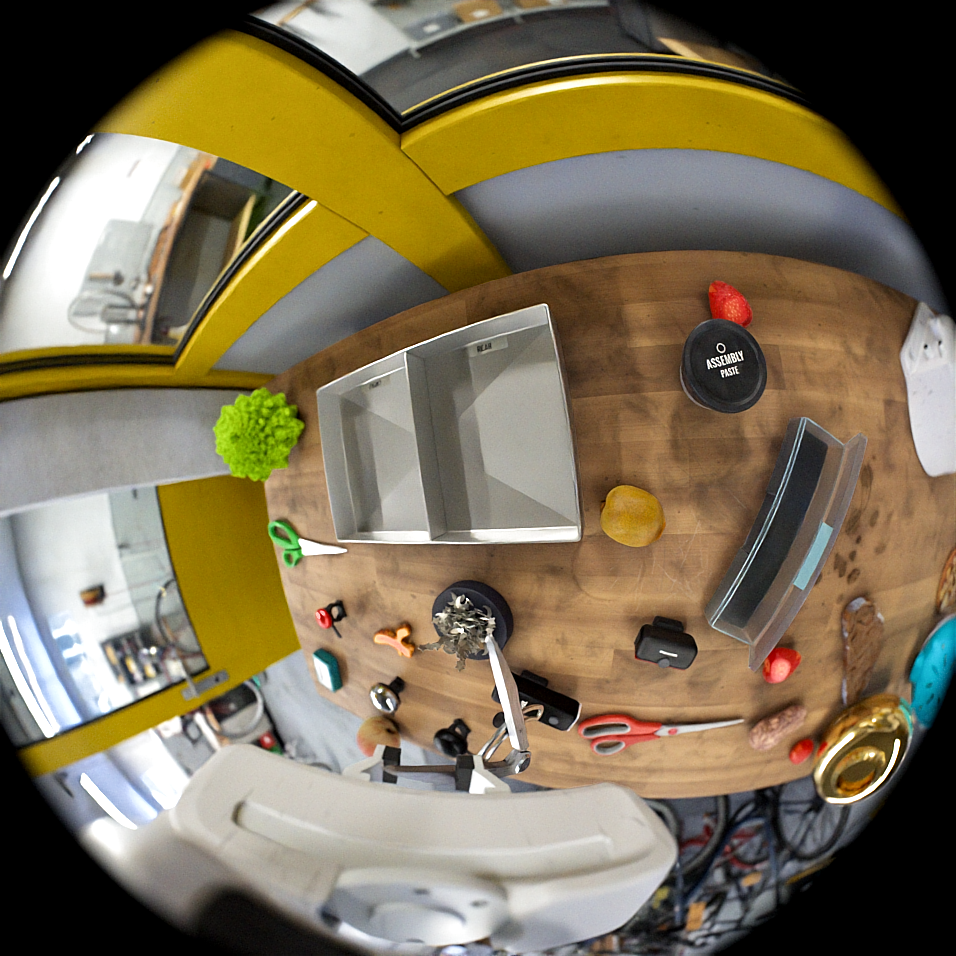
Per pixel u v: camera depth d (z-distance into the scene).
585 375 0.251
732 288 0.153
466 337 0.274
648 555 0.247
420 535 0.338
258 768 0.078
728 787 0.198
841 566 0.143
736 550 0.207
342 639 0.477
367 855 0.053
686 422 0.217
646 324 0.217
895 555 0.093
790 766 0.146
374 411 0.360
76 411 0.268
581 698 0.294
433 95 0.894
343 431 0.389
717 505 0.212
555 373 0.259
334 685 0.493
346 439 0.389
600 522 0.243
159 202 0.977
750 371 0.150
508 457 0.292
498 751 0.363
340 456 0.387
